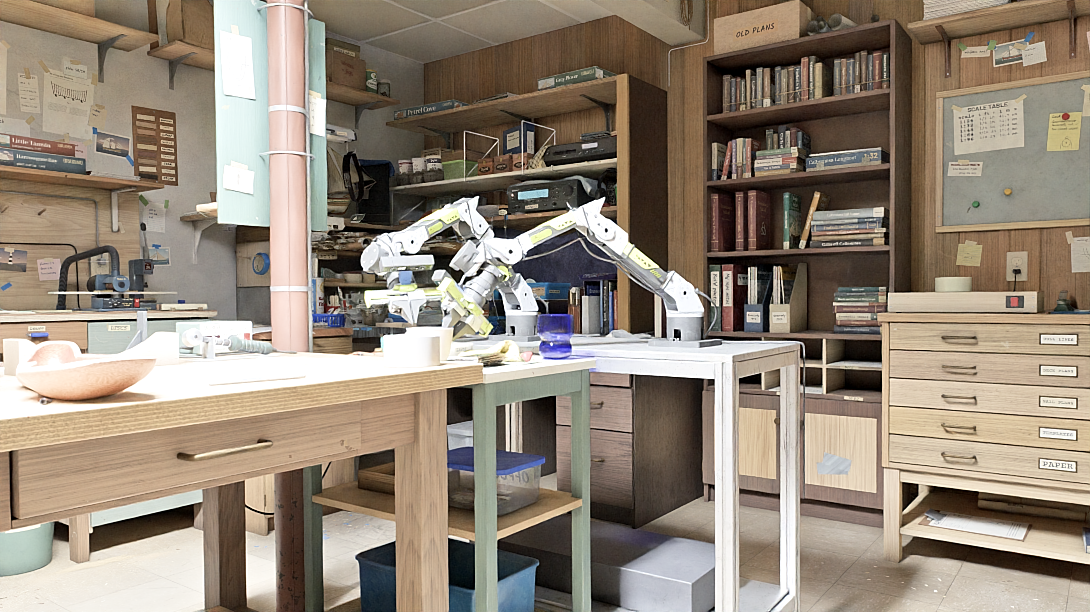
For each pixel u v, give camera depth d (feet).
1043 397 7.846
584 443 5.861
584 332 12.009
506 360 5.636
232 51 6.227
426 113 14.442
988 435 8.143
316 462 4.031
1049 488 7.917
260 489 9.912
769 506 10.924
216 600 5.916
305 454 3.921
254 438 3.687
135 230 11.272
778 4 10.706
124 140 11.221
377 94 14.008
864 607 7.516
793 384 6.619
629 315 11.812
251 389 3.553
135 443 3.238
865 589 7.974
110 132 11.069
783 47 10.647
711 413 11.240
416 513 4.611
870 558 8.907
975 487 8.312
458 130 15.337
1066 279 9.598
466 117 14.230
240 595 6.026
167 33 11.209
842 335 10.191
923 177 10.525
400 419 4.504
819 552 9.126
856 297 10.200
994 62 9.995
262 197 6.463
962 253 10.262
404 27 13.894
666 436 10.751
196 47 11.239
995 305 8.222
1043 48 9.673
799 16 10.546
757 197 11.005
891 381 8.695
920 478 8.631
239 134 6.289
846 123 11.033
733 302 11.154
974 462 8.225
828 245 10.347
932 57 10.427
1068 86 9.509
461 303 5.726
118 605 7.696
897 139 9.872
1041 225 9.683
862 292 10.158
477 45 14.931
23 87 10.171
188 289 12.019
